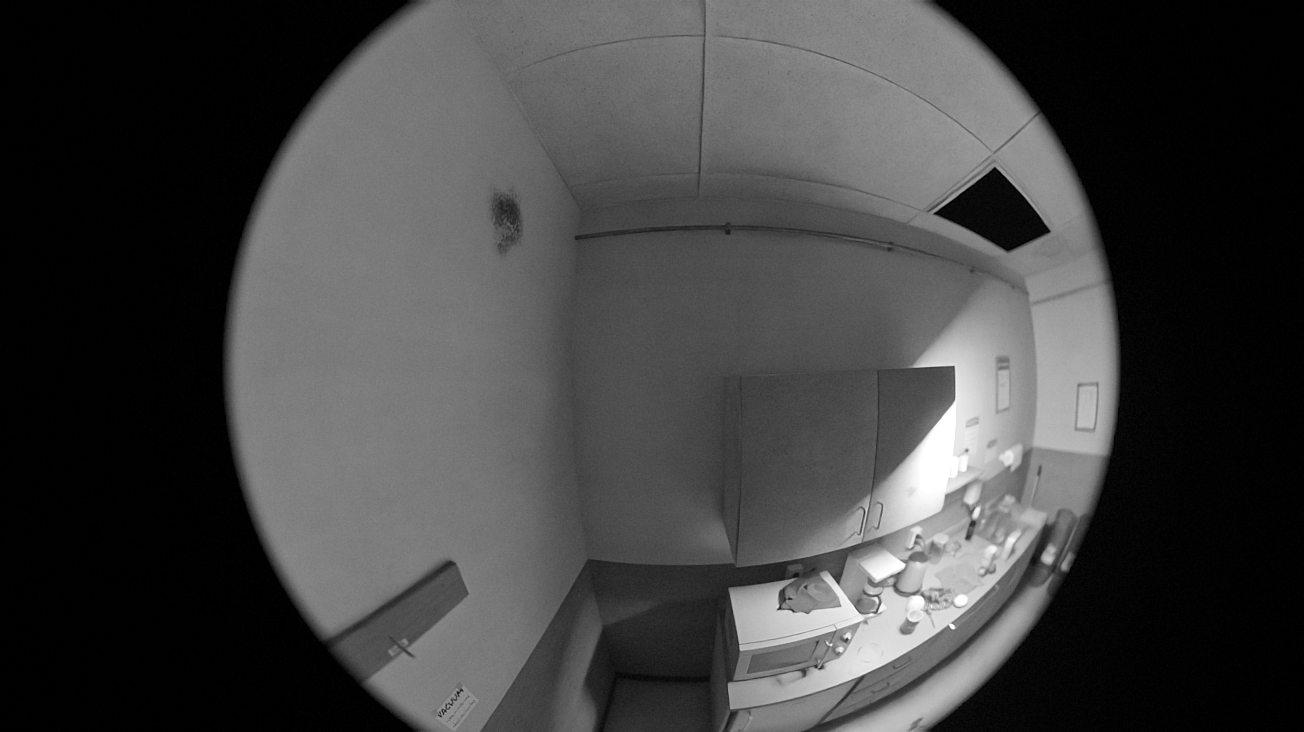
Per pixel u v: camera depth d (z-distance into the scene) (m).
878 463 0.681
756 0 0.179
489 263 0.550
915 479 0.664
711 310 1.074
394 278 0.279
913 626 0.416
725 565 0.999
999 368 0.936
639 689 0.857
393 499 0.246
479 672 0.211
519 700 0.240
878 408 0.697
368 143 0.123
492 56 0.265
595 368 1.085
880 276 1.041
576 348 1.094
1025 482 0.806
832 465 0.692
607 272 1.108
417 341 0.347
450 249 0.410
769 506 0.696
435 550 0.299
